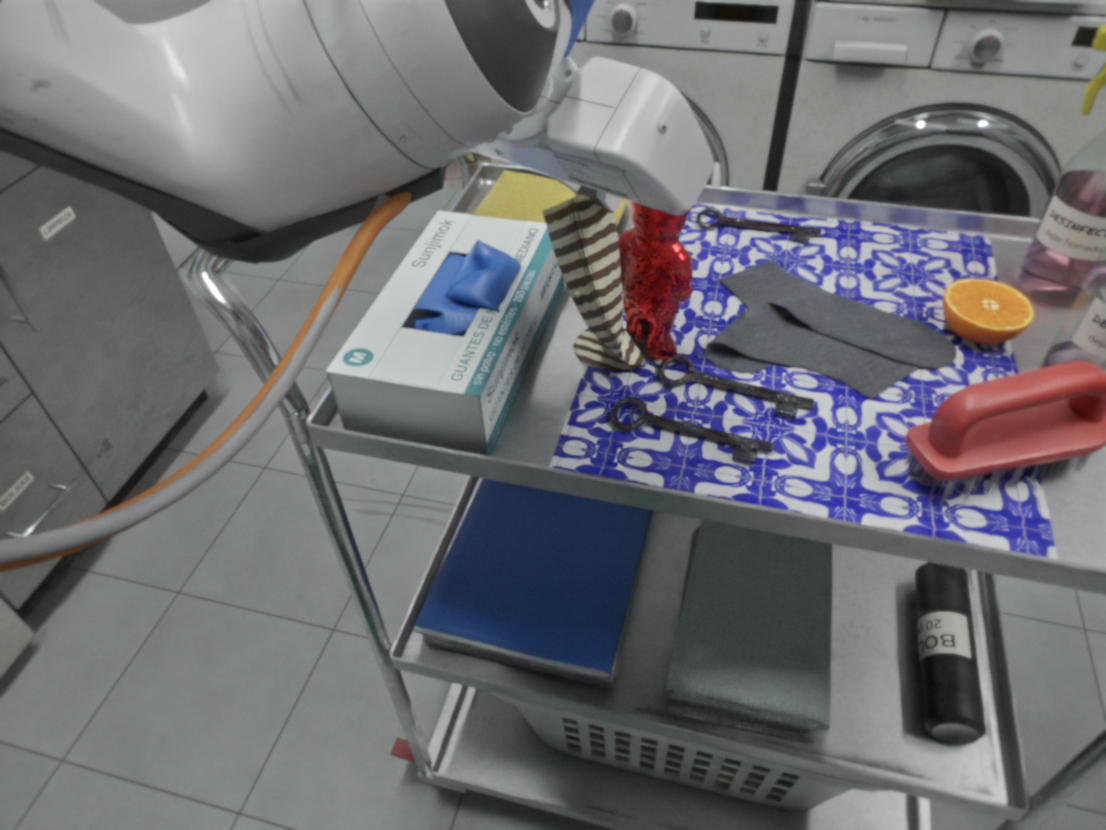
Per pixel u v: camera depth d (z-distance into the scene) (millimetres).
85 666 1417
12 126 231
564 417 643
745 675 800
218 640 1447
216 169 296
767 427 626
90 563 1577
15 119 228
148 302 1573
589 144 418
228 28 285
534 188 863
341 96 281
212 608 1495
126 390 1554
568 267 574
